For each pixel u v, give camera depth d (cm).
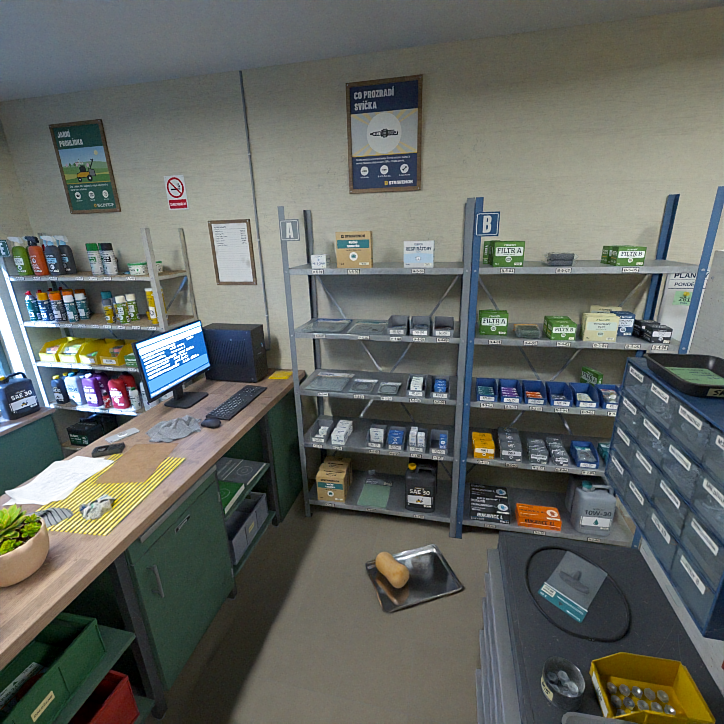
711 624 62.2
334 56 208.5
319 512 266.6
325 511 267.4
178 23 172.0
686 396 72.4
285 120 225.0
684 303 208.2
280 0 157.2
